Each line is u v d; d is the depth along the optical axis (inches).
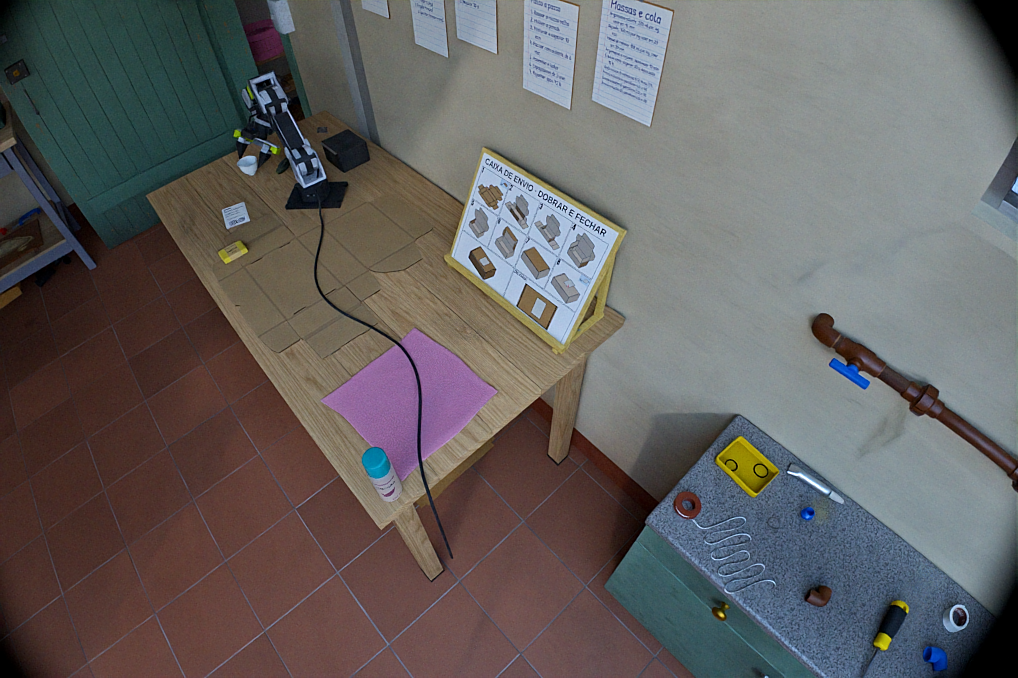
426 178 65.90
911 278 26.99
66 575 66.15
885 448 34.36
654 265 43.11
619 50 33.61
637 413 58.30
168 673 58.71
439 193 63.12
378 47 56.90
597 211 44.80
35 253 97.30
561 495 72.63
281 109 58.03
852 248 28.98
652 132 35.77
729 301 38.94
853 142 25.67
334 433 42.93
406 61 54.27
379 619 63.20
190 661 59.76
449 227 59.01
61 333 95.71
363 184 64.96
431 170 63.69
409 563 67.54
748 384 42.16
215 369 88.78
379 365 46.97
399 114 61.95
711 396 46.71
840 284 30.87
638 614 57.18
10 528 70.25
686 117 32.99
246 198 64.34
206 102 107.39
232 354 90.74
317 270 55.22
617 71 34.72
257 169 68.43
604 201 43.44
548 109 42.36
